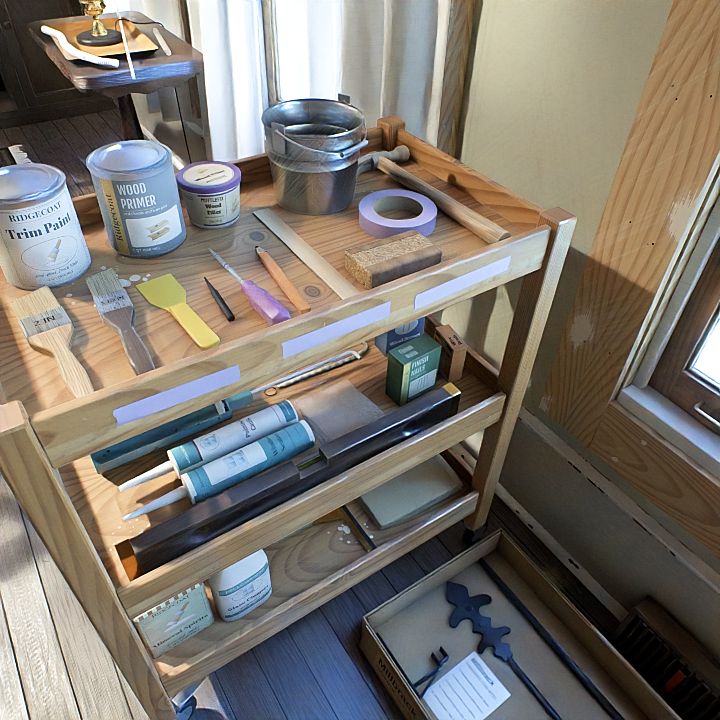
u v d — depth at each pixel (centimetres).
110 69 174.6
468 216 91.2
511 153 116.5
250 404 110.8
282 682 122.3
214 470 93.7
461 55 115.8
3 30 299.3
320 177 90.0
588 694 121.7
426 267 82.5
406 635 129.5
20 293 77.9
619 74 92.5
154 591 82.9
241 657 125.7
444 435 104.2
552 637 128.5
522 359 102.1
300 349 71.0
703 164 84.9
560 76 101.3
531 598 136.3
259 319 75.1
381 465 98.0
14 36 303.1
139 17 217.8
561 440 133.8
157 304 76.5
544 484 141.7
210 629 110.0
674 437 107.6
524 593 137.1
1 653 125.1
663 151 89.1
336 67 135.4
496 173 121.7
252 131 197.3
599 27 92.5
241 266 83.7
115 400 60.2
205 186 86.1
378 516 126.5
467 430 108.1
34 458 57.7
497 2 106.7
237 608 108.6
